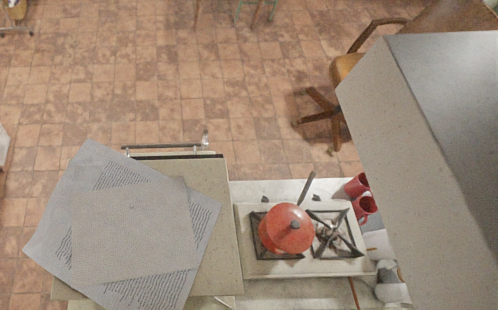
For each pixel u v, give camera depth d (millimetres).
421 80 318
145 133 2365
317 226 1042
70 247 549
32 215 2084
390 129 340
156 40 2827
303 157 2244
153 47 2782
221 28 2877
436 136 287
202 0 3065
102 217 571
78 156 634
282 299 1016
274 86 2551
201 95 2522
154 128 2385
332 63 1976
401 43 342
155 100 2508
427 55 334
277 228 895
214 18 2941
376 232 1018
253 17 2766
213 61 2691
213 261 535
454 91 311
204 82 2585
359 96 391
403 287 899
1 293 1867
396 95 331
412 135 311
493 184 265
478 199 259
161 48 2774
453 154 279
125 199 587
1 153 2211
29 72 2677
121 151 2297
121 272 527
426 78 319
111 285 519
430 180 292
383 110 350
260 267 989
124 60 2716
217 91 2538
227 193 591
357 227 1041
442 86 314
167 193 592
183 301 508
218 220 568
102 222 567
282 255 1004
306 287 1031
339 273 965
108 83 2600
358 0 3019
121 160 627
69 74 2655
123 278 523
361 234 1108
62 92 2565
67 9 3042
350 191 1149
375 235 1011
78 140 2348
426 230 298
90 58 2735
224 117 2419
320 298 1015
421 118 300
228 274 524
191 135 2349
